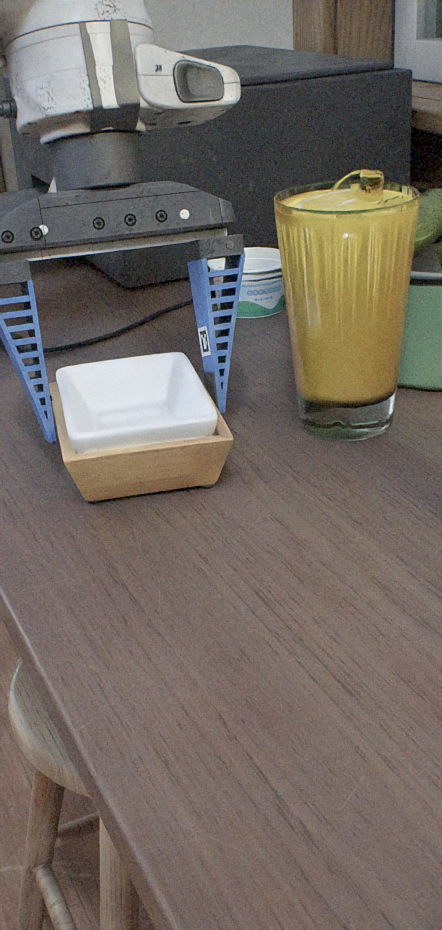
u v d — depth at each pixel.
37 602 0.523
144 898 0.372
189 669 0.467
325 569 0.535
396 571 0.529
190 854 0.371
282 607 0.506
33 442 0.697
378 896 0.350
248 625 0.495
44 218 0.596
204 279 0.638
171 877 0.363
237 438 0.684
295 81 0.998
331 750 0.415
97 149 0.597
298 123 0.999
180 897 0.355
